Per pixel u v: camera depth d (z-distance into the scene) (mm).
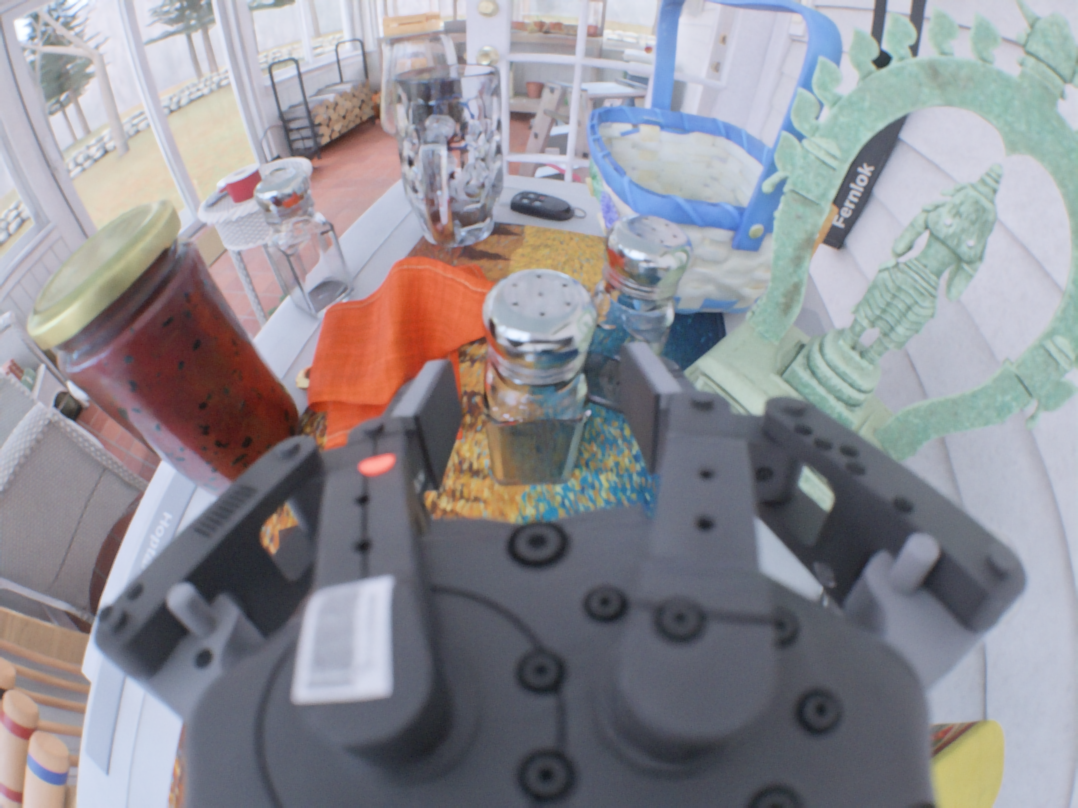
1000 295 206
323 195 2175
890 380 383
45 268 919
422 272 228
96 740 78
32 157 599
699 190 337
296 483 66
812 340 191
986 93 51
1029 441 170
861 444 55
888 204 376
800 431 61
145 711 106
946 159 251
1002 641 138
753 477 71
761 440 68
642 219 165
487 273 315
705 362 200
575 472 216
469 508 201
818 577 57
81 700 352
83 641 418
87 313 76
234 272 1689
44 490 452
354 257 329
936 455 290
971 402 114
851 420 162
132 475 750
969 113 196
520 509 202
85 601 559
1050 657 84
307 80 2417
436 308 239
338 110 2516
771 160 154
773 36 655
